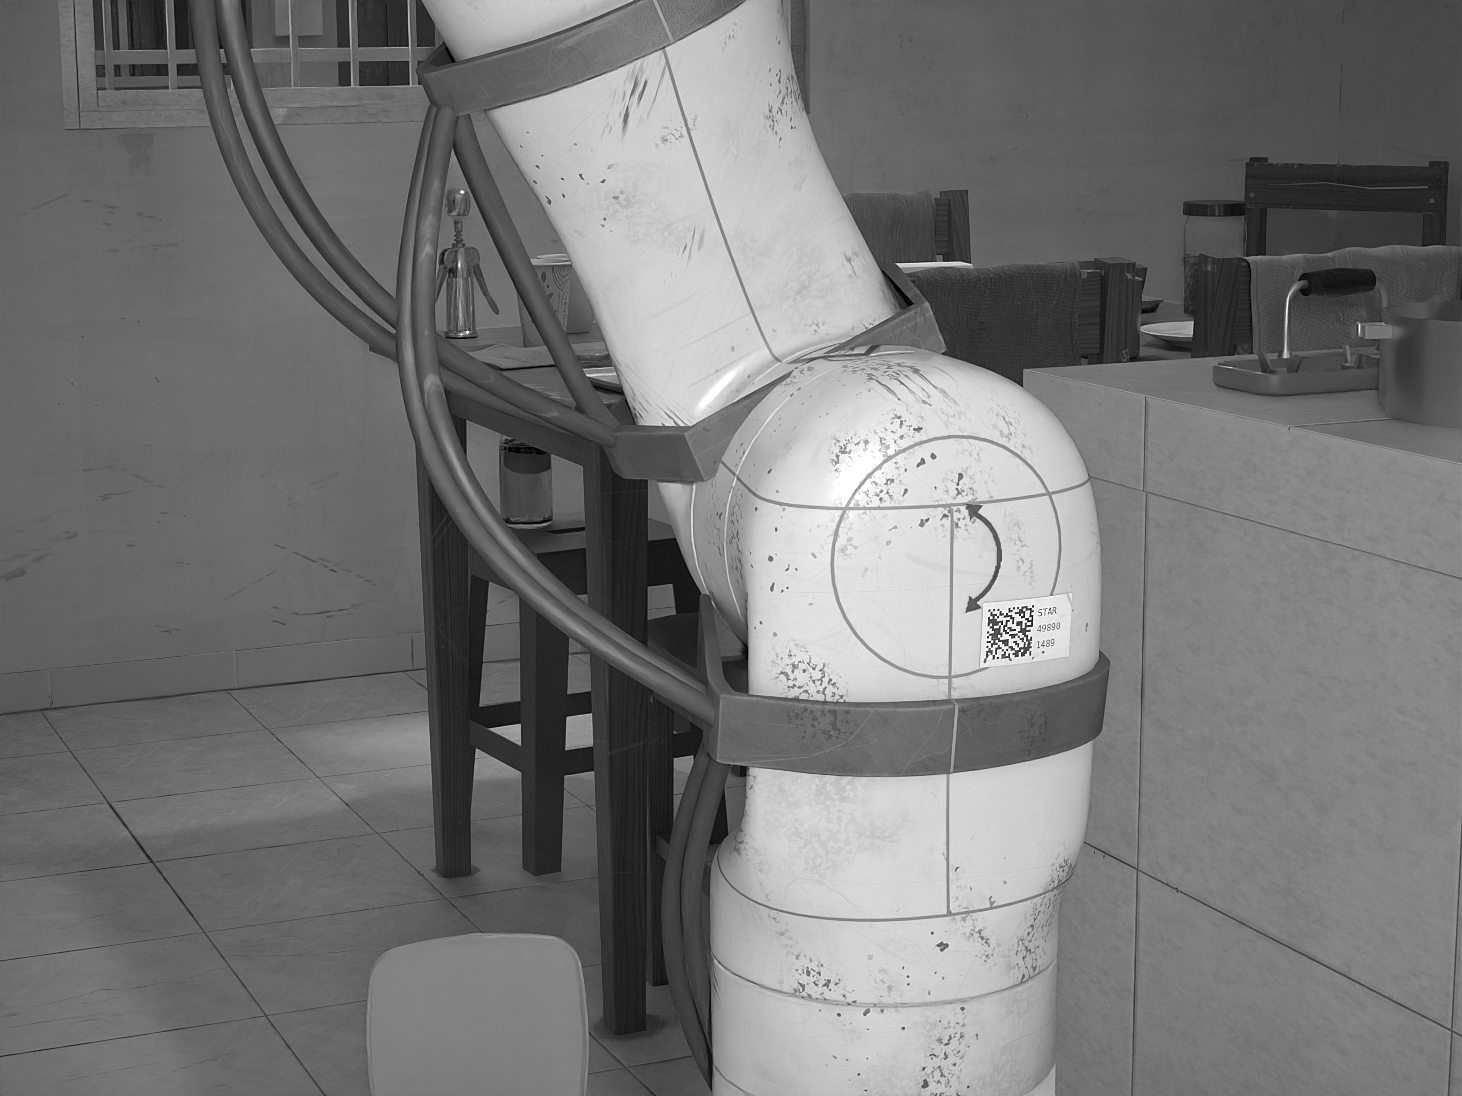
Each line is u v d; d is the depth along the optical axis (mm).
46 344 4483
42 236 4449
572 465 4914
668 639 3048
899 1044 654
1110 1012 1719
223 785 4100
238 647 4713
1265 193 5278
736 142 656
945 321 2721
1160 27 5266
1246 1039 1576
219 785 4100
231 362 4619
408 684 4741
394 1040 2009
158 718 4514
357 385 4719
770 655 633
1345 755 1462
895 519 624
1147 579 1634
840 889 644
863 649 630
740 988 672
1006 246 5209
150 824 3896
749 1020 670
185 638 4671
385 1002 2003
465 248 3477
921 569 628
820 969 653
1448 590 1368
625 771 2992
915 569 628
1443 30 5154
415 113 4702
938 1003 655
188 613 4665
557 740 3634
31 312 4464
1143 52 5260
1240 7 5335
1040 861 659
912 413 624
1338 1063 1492
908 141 5082
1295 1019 1527
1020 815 653
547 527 3779
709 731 641
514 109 639
